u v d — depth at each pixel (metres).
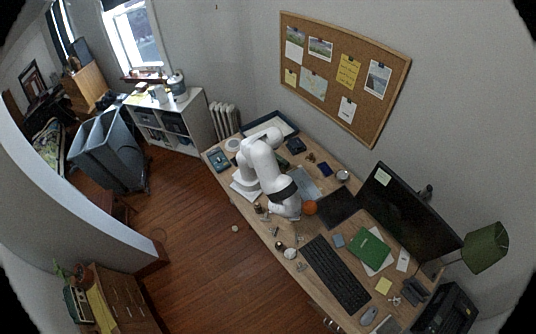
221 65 1.554
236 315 1.231
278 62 1.206
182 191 1.945
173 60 1.635
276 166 0.658
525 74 0.151
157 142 2.282
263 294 1.346
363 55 0.695
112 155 1.358
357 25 0.641
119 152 1.453
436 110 0.553
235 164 1.206
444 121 0.541
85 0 1.080
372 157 0.973
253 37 1.257
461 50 0.356
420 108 0.612
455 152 0.544
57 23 1.286
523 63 0.141
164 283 1.361
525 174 0.249
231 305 1.284
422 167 0.720
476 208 0.507
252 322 1.196
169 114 1.793
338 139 1.138
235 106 1.893
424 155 0.687
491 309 0.328
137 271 1.261
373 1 0.516
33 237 0.428
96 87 1.839
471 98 0.404
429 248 0.584
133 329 0.708
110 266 1.001
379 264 0.786
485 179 0.443
